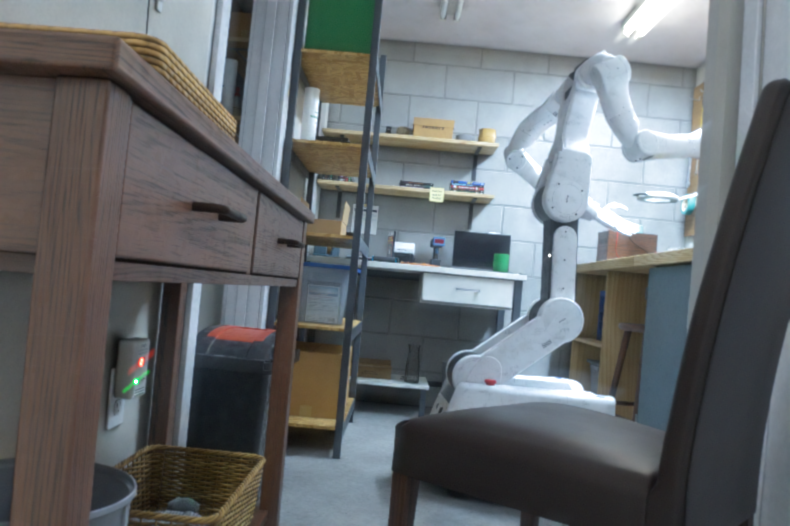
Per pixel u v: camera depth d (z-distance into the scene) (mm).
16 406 926
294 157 2892
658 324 2609
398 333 3985
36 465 455
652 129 4017
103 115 464
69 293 459
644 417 2662
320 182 3771
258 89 2537
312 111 2793
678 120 4017
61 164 462
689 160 3877
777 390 1291
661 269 2630
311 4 2731
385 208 4013
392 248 3562
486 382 2246
